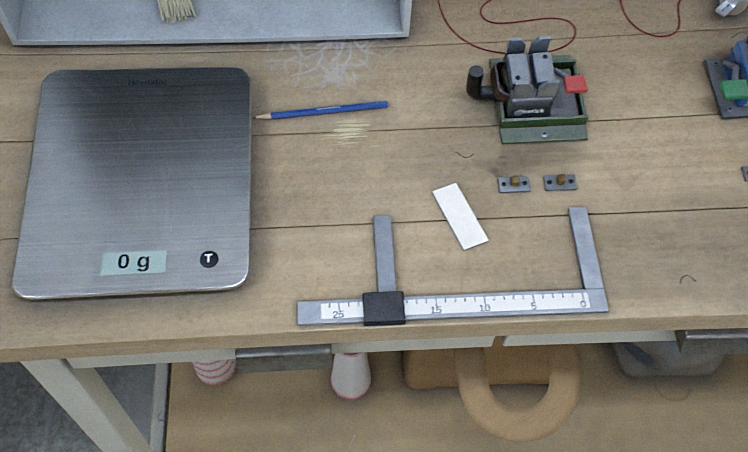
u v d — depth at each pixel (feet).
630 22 3.387
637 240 2.929
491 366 4.872
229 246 2.820
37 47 3.298
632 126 3.155
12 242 2.902
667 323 2.845
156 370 5.218
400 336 2.837
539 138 3.112
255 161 3.068
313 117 3.164
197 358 3.210
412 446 4.928
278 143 3.107
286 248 2.900
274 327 2.761
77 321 2.768
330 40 3.340
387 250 2.882
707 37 3.353
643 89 3.235
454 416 5.014
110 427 3.838
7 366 5.729
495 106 3.196
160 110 3.081
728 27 3.378
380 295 2.780
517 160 3.081
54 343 2.732
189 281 2.758
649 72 3.273
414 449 4.920
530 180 3.041
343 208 2.978
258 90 3.220
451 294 2.824
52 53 3.289
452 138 3.125
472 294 2.807
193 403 5.037
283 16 3.326
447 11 3.416
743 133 3.141
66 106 3.082
